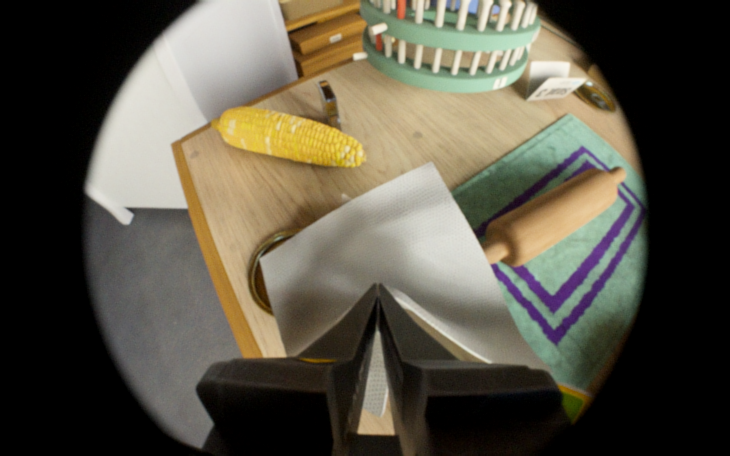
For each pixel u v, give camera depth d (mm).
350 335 78
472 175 256
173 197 972
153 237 1123
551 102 308
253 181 269
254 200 257
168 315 947
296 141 241
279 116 249
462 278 180
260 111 255
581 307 188
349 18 1312
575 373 165
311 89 340
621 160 257
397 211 176
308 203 251
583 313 185
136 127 620
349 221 198
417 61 241
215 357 869
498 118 295
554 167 254
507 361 128
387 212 179
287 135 242
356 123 301
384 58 260
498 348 143
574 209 184
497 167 257
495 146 274
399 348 72
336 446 51
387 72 265
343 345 73
